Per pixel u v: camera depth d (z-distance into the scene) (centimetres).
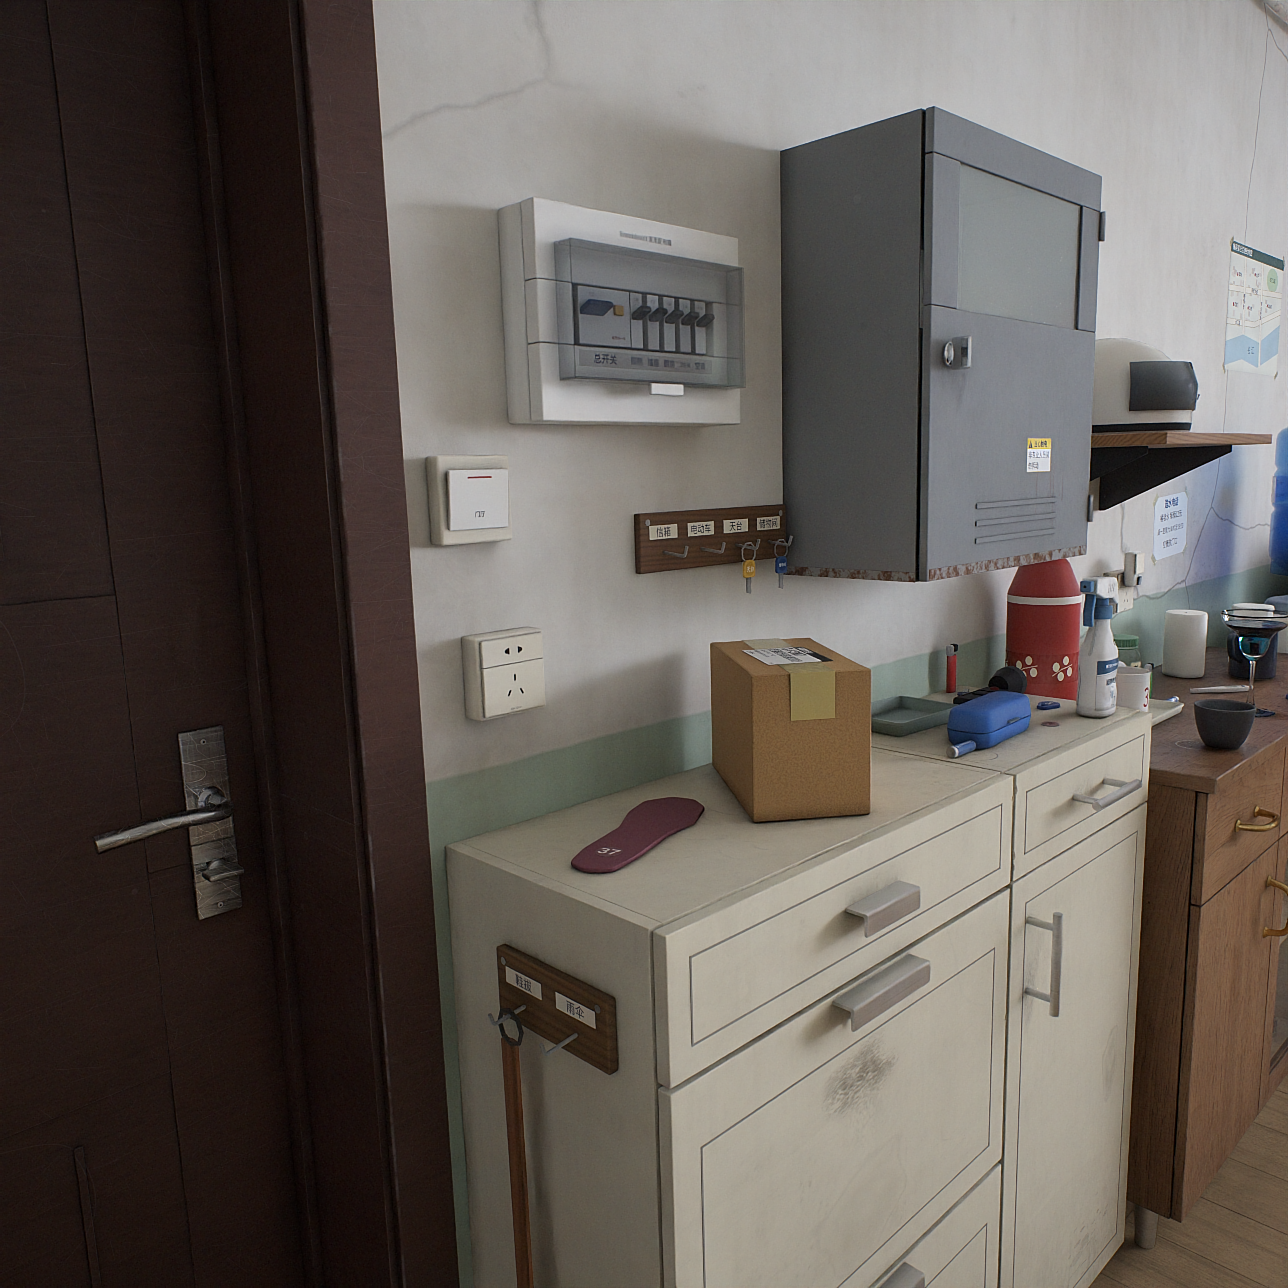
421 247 99.0
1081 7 185.2
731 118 126.4
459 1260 114.6
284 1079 118.4
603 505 118.2
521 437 109.3
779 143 132.9
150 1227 109.6
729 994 91.8
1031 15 173.4
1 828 95.9
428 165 98.6
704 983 89.2
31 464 94.9
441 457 100.3
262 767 110.8
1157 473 202.2
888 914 104.2
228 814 104.2
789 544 135.0
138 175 98.4
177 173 100.8
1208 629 265.1
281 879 112.5
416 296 99.1
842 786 111.6
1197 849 159.2
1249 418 270.8
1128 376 163.9
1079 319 148.2
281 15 89.1
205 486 105.6
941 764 131.5
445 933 108.9
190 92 100.9
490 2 101.5
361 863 101.2
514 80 104.3
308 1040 115.1
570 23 108.4
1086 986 148.9
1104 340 170.3
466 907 106.1
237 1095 114.6
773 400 137.1
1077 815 140.6
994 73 167.1
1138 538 227.4
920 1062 117.1
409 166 97.2
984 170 126.7
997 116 169.1
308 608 100.7
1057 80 181.7
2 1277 100.1
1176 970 163.9
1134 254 211.2
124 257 98.3
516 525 110.0
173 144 100.3
